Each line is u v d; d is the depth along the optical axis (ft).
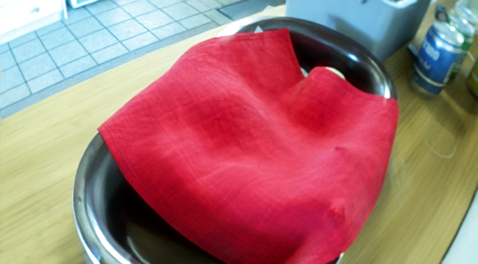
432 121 1.364
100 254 0.744
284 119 1.262
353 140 1.041
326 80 1.222
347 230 0.743
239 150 1.069
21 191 1.108
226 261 0.942
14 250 0.956
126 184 1.095
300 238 0.831
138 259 0.953
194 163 0.977
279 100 1.331
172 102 1.091
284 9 1.973
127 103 1.069
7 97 5.728
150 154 0.994
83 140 1.270
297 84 1.387
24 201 1.081
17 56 6.561
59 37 6.982
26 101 5.634
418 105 1.437
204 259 0.960
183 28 7.170
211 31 1.771
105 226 0.837
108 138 0.977
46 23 7.308
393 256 0.938
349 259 0.949
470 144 1.262
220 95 1.107
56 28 7.237
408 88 1.521
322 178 0.863
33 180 1.141
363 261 0.939
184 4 7.900
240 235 0.878
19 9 6.597
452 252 0.880
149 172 0.977
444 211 1.033
